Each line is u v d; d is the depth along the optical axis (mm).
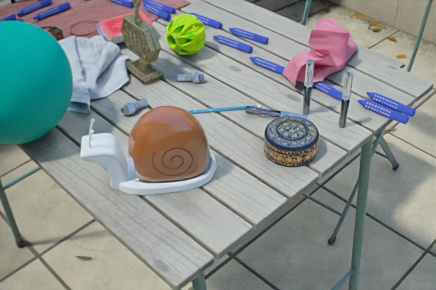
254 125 836
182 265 631
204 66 961
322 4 2829
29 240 1571
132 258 1541
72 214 1659
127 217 685
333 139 817
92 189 720
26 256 1526
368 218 1689
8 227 1606
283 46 1024
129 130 818
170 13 1119
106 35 995
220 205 707
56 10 1107
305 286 1489
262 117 852
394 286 1498
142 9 1128
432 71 2374
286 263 1548
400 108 870
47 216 1648
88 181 731
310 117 856
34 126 720
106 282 1473
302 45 1030
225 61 976
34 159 767
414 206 1734
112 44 960
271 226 1656
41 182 1761
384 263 1557
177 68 954
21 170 1801
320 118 855
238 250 1581
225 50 1006
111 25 1001
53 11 1102
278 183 741
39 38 709
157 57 891
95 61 950
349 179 1821
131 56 983
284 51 1010
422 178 1837
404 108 866
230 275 1511
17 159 1843
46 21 1088
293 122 784
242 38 1047
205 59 980
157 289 1465
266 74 948
